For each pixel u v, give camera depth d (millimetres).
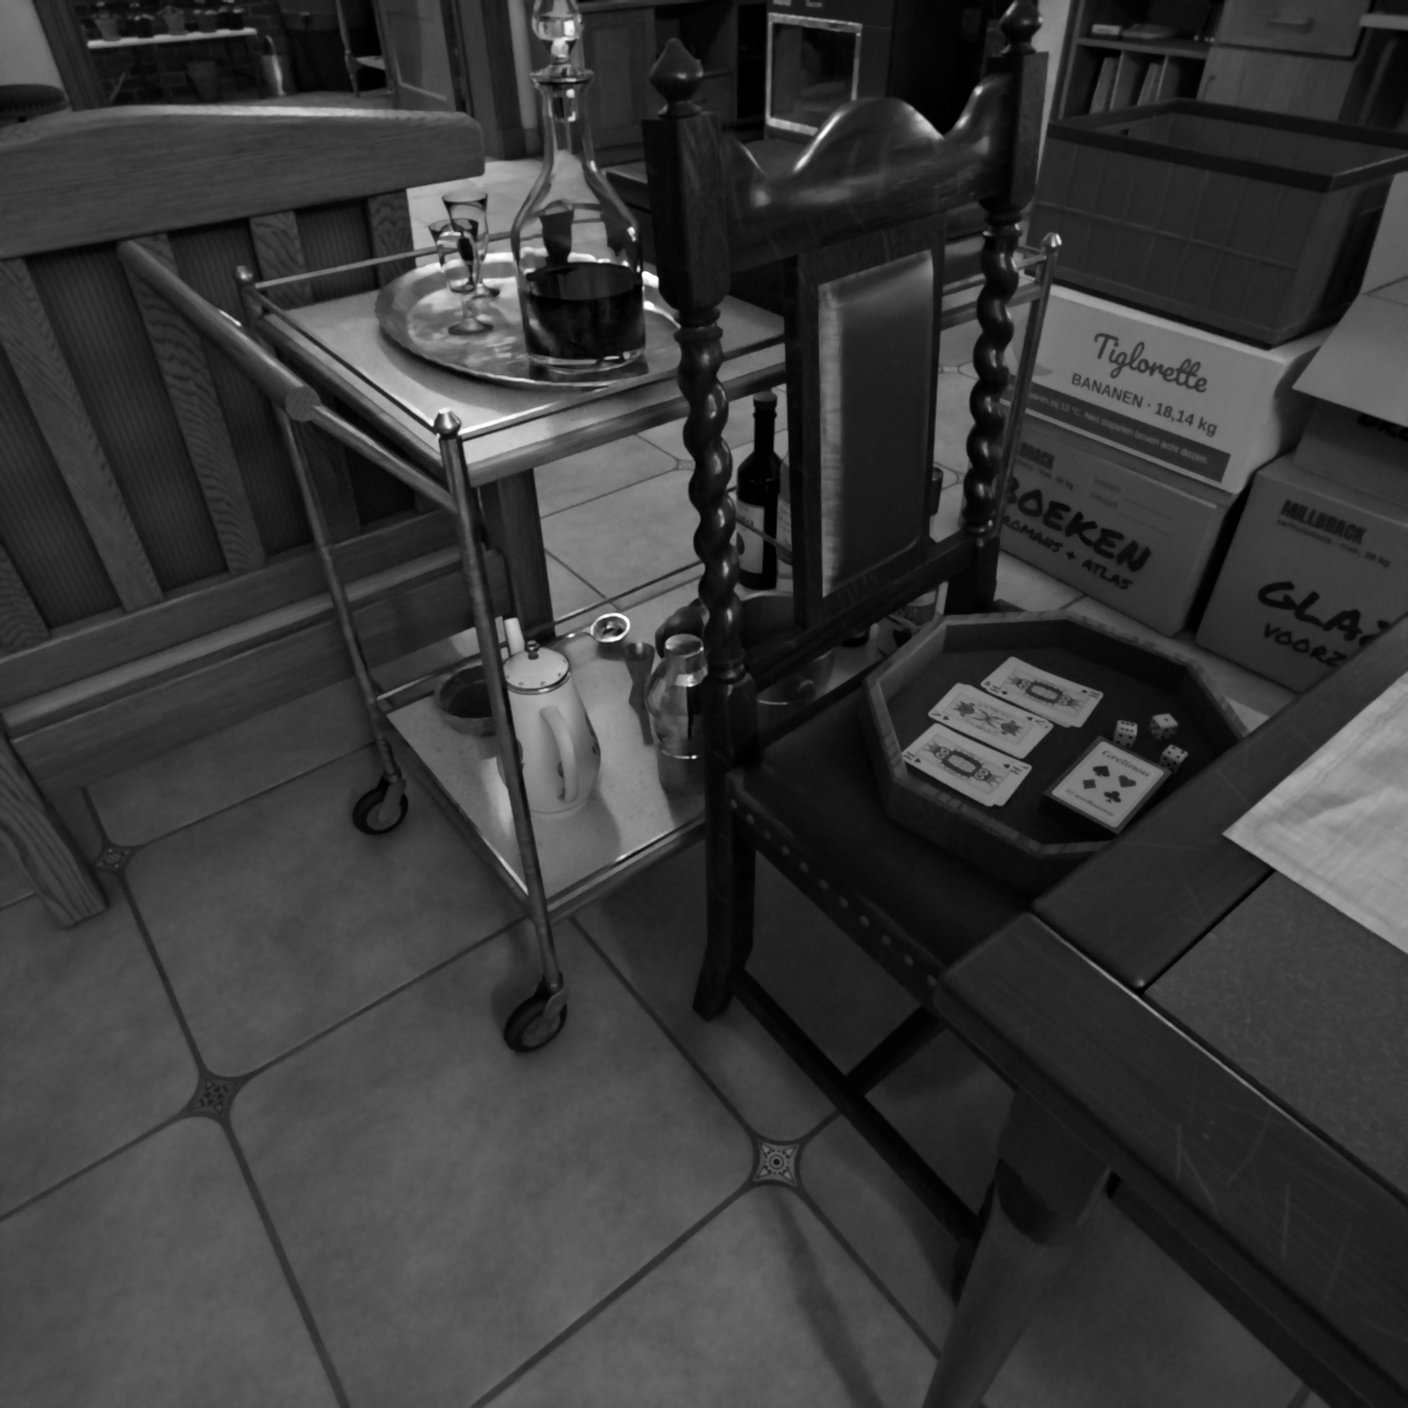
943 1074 1131
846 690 981
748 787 851
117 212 949
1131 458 1683
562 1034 1175
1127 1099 338
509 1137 1080
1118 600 1812
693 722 1102
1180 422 1582
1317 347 1474
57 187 908
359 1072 1141
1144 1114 334
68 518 1135
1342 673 514
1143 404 1618
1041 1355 917
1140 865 418
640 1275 974
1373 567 1464
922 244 779
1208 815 439
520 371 858
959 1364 605
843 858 783
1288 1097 339
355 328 946
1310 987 372
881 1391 897
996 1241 499
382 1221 1015
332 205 1114
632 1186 1039
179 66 6097
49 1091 1128
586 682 1362
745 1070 1137
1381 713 488
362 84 6223
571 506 2151
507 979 1234
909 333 788
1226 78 3093
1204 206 1451
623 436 787
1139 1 3515
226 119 957
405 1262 985
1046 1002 368
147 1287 970
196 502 1216
